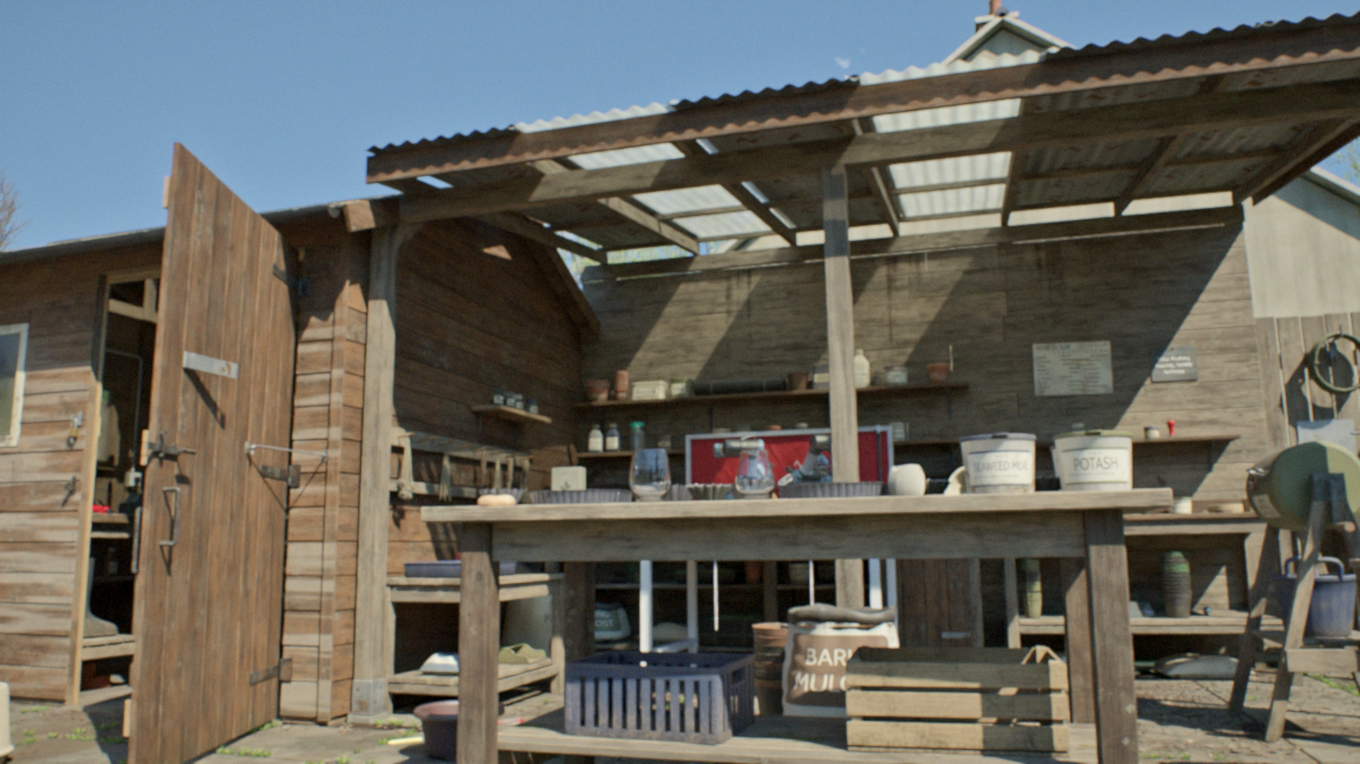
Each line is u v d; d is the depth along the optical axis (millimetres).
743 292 6094
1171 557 4610
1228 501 5096
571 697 2303
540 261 5819
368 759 3115
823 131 3922
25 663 4185
